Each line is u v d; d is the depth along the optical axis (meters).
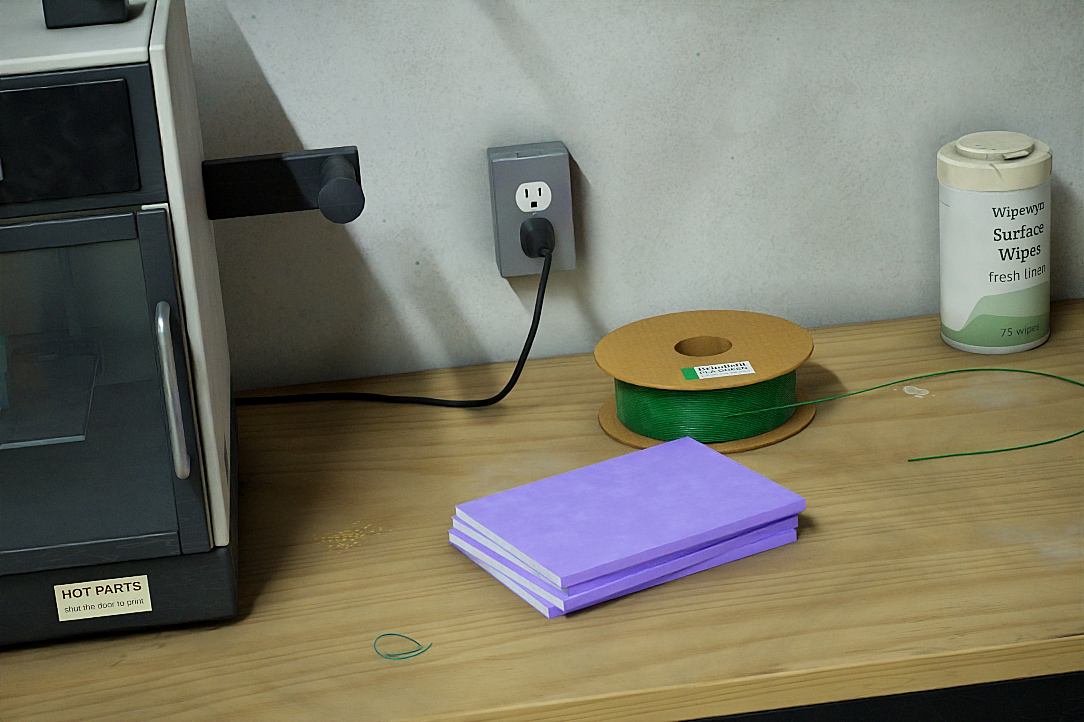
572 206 2.260
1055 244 2.336
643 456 1.955
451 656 1.719
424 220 2.247
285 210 2.010
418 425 2.156
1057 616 1.710
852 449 2.030
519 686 1.668
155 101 1.644
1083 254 2.344
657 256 2.289
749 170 2.270
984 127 2.285
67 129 1.635
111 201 1.661
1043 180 2.176
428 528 1.937
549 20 2.195
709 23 2.215
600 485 1.904
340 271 2.254
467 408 2.188
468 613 1.784
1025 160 2.162
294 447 2.127
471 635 1.749
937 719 1.689
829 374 2.203
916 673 1.673
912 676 1.673
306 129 2.202
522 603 1.793
